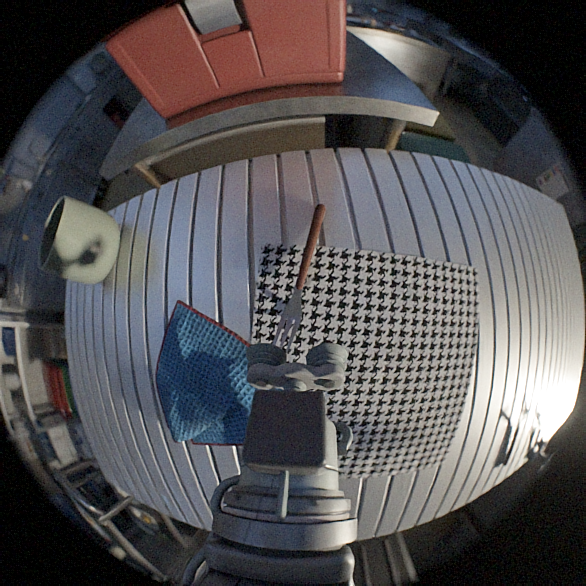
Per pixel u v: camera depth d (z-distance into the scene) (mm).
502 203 239
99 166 1244
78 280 245
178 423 250
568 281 174
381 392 241
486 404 207
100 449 286
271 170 298
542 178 392
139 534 684
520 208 229
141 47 76
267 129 356
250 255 297
